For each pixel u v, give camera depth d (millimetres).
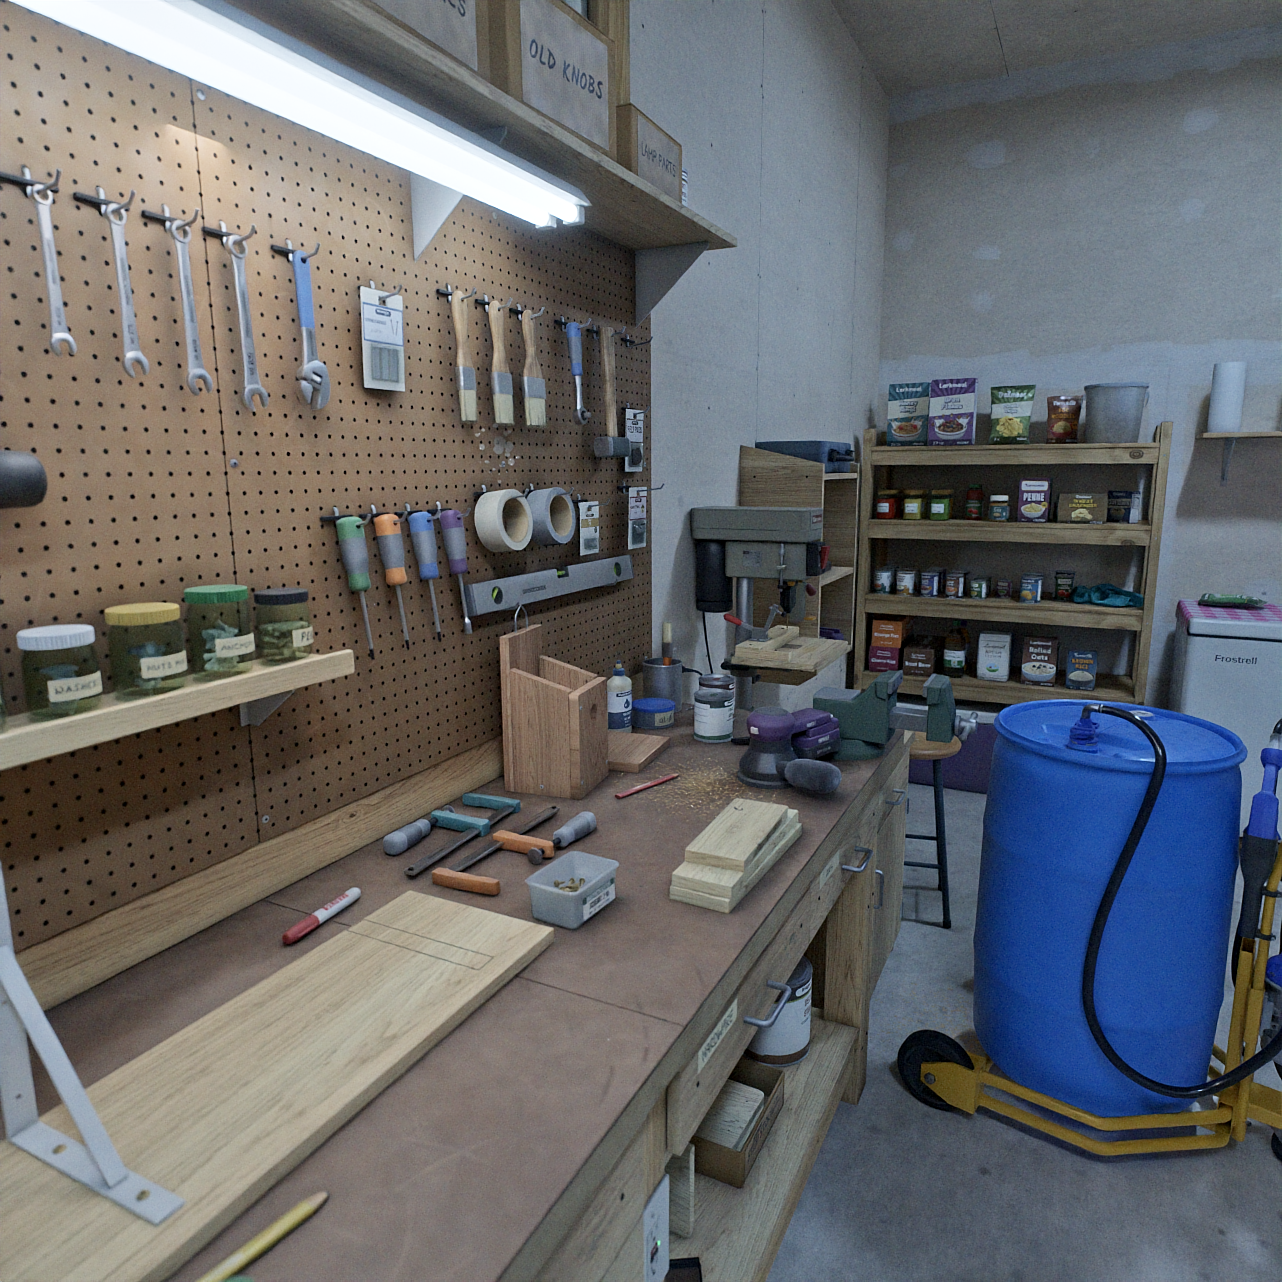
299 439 1231
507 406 1587
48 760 964
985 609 3943
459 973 1025
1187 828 1795
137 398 1021
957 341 4240
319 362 1207
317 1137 786
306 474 1246
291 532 1231
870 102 3885
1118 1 3295
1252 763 3381
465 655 1598
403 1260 675
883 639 4195
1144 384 3651
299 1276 662
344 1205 726
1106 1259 1699
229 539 1144
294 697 1258
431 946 1083
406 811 1495
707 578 2510
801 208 3166
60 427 948
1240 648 3337
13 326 900
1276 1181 1882
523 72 1300
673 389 2349
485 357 1583
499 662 1693
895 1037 2363
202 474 1102
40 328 923
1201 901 1828
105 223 973
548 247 1730
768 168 2844
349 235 1282
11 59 880
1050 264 4015
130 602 1032
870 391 4299
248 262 1137
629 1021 965
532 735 1618
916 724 1802
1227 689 3378
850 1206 1824
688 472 2475
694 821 1510
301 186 1201
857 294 3942
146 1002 1004
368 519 1270
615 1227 901
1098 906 1849
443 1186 745
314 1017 944
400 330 1361
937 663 4258
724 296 2606
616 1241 906
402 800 1484
